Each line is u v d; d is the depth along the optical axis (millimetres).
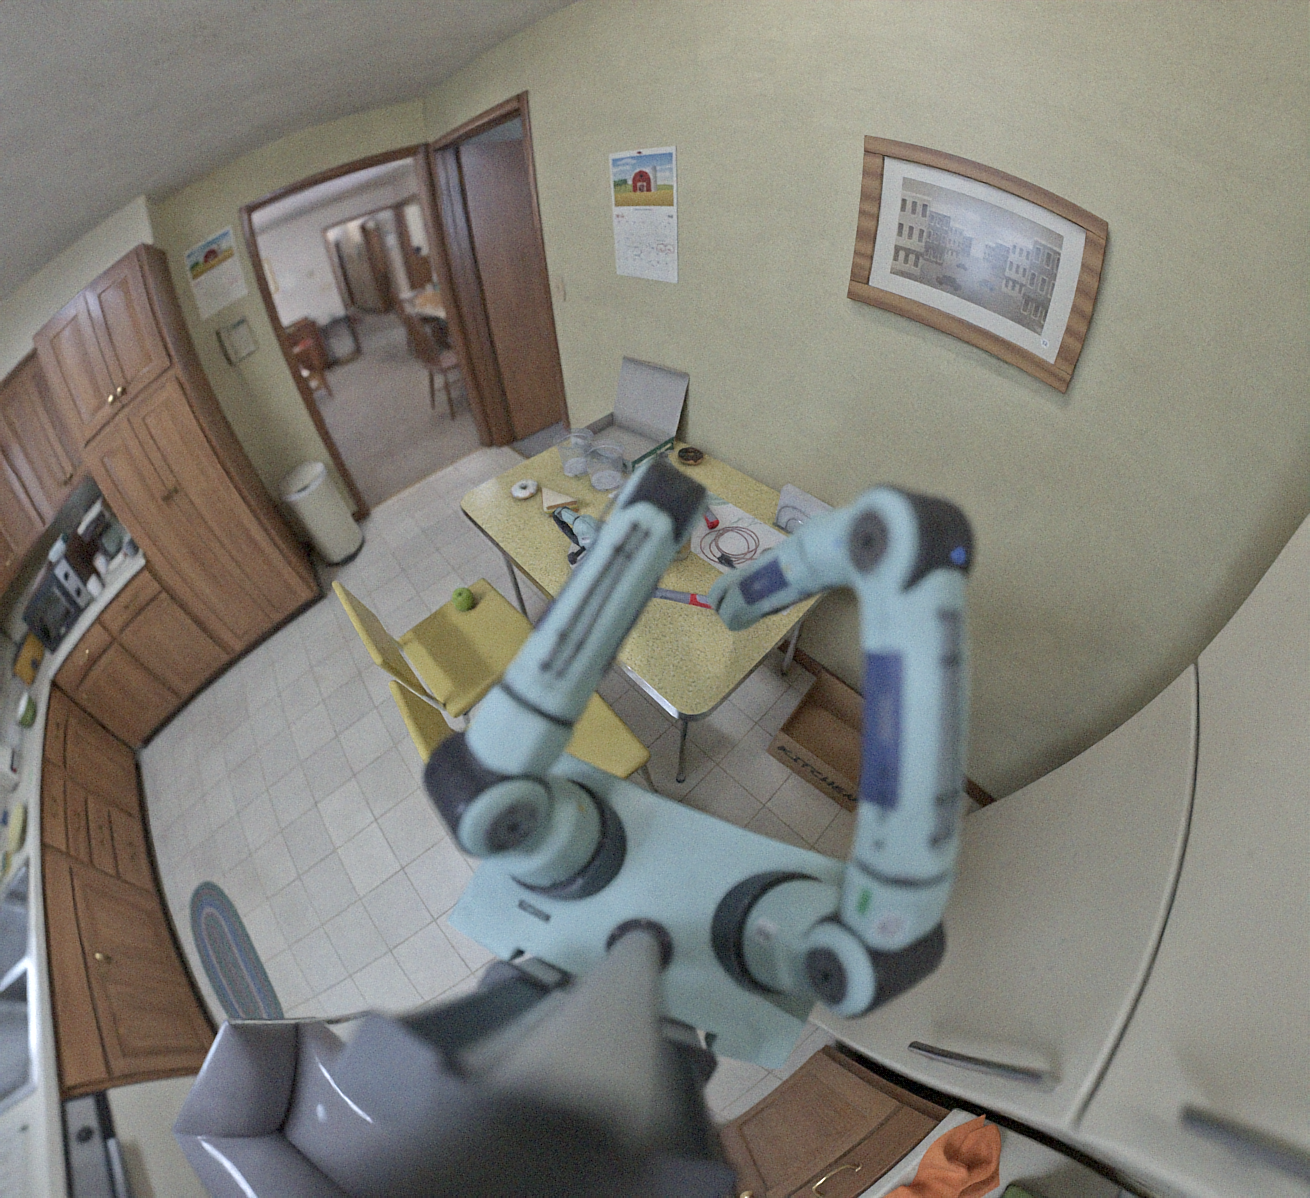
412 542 2370
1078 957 233
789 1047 350
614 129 851
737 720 1627
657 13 425
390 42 410
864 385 924
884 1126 277
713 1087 778
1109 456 528
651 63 600
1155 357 323
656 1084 70
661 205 968
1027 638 897
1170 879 157
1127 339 363
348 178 2437
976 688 1113
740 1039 368
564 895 481
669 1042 318
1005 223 425
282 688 1753
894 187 540
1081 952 235
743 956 408
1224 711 193
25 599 681
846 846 1283
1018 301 514
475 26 489
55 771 547
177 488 1170
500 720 411
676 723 1634
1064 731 884
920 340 749
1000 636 968
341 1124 313
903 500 307
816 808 1383
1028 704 970
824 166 617
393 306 7607
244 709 1667
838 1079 551
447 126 1204
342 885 1203
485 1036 197
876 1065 729
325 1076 440
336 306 4622
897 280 685
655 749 1570
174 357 898
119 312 546
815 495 1247
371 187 3486
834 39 311
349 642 1927
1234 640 209
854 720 1523
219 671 1768
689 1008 404
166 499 1127
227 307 1242
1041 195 312
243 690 1738
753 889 465
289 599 1877
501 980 357
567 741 439
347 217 3833
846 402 991
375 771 1513
